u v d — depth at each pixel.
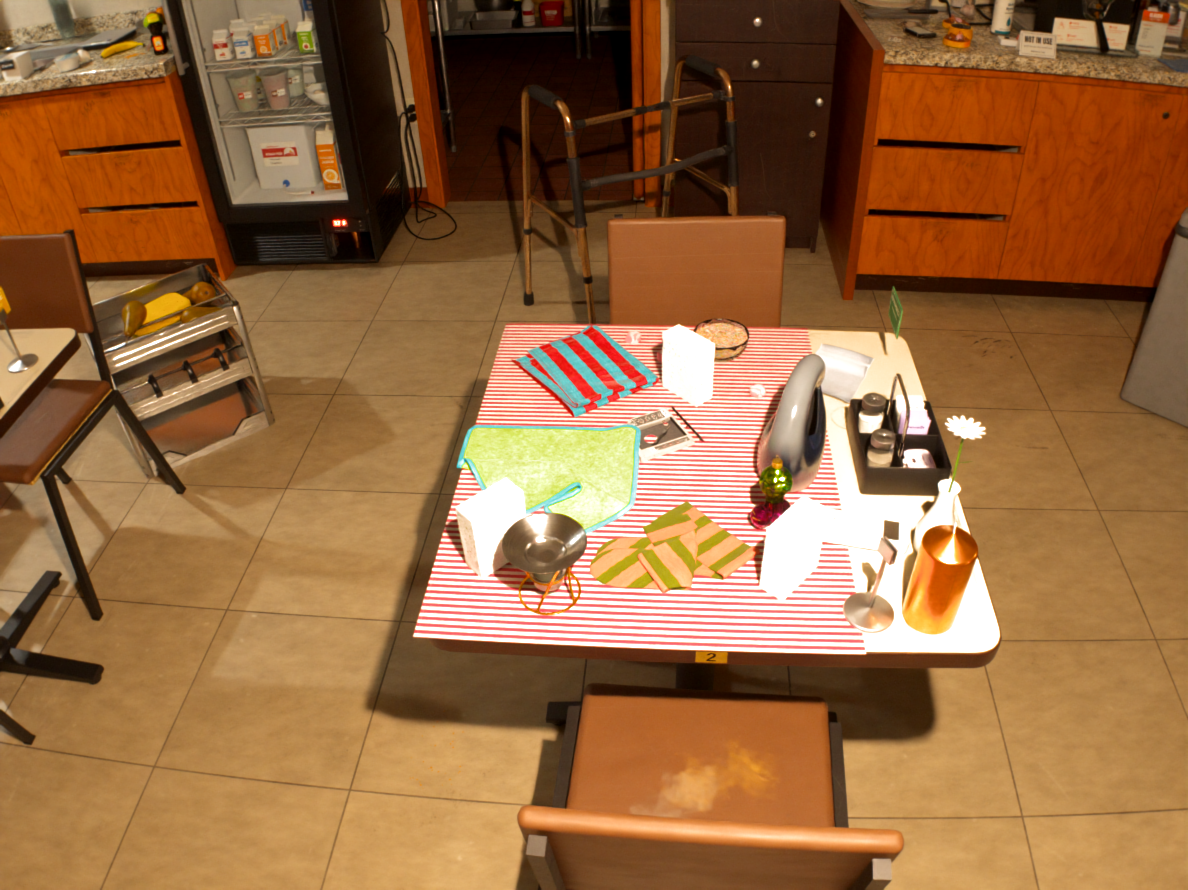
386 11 3.321
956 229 3.002
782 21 2.929
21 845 1.664
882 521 1.237
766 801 1.253
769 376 1.561
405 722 1.909
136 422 2.280
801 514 1.133
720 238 1.872
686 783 1.284
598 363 1.596
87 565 2.306
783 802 1.250
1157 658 1.923
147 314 2.520
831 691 1.926
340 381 2.934
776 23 2.935
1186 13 2.730
